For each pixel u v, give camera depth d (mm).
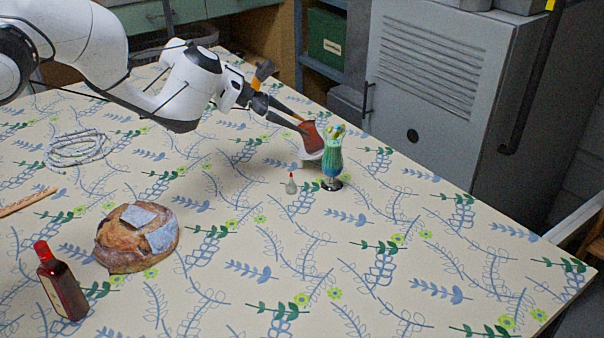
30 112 1435
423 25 1263
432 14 1225
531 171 1569
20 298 847
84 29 688
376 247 942
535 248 934
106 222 909
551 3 1022
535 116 1364
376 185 1110
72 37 680
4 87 595
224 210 1042
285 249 941
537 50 1170
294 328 788
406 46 1338
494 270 888
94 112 1429
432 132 1379
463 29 1164
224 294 849
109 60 742
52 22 654
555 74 1306
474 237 962
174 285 868
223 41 2860
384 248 939
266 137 1296
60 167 1189
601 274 1770
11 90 607
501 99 1180
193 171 1167
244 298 841
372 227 991
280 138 1291
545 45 1096
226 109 983
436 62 1272
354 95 1731
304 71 2620
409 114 1432
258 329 787
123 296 848
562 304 822
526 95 1180
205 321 802
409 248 938
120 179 1143
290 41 2457
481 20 1114
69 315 787
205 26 2441
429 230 981
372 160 1197
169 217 947
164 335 780
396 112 1477
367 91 1503
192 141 1284
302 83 2655
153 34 2573
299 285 864
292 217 1020
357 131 1317
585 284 863
